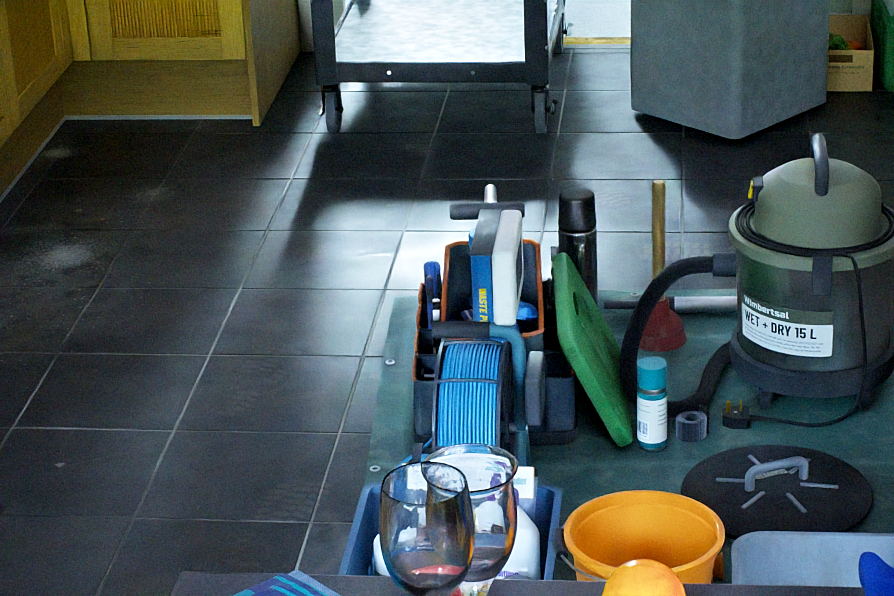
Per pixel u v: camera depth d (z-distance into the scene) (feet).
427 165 15.984
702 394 12.174
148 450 12.044
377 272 14.197
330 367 12.916
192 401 12.578
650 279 13.908
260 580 5.250
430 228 14.856
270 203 15.415
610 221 14.835
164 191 15.725
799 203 11.660
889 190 15.143
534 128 16.628
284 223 15.057
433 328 10.611
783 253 11.666
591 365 11.609
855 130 16.289
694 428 11.818
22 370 13.059
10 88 15.282
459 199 15.330
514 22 17.111
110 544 11.110
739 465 11.395
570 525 9.692
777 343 11.956
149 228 15.076
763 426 11.985
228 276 14.243
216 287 14.086
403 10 17.537
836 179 11.758
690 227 14.676
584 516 9.848
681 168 15.714
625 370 12.215
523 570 9.841
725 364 12.636
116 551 11.054
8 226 15.226
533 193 15.376
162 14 16.605
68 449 12.095
